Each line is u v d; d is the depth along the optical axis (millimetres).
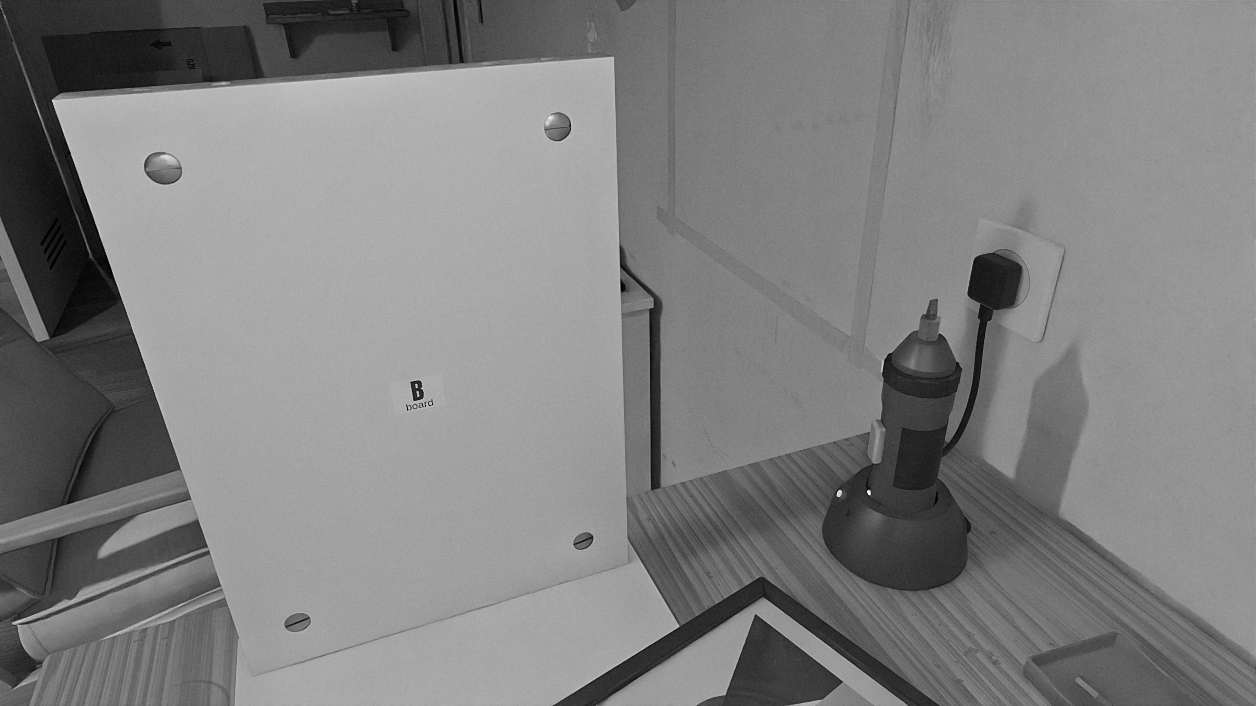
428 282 442
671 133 1252
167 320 400
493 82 409
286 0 3300
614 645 526
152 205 376
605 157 449
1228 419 528
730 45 1034
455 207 429
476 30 2430
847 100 832
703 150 1162
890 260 817
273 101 376
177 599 1273
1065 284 626
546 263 463
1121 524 620
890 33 753
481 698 493
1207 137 507
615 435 537
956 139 702
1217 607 561
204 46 3226
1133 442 597
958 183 710
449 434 488
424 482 496
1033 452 688
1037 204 636
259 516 465
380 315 440
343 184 403
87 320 2857
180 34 3184
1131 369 587
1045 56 604
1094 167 583
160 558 1237
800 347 1014
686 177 1234
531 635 535
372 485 484
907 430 560
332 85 382
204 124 369
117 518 1097
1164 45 521
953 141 706
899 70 751
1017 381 690
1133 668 518
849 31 809
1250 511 527
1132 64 543
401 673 511
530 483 527
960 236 720
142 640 564
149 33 3146
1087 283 607
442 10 3331
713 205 1166
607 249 474
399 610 532
